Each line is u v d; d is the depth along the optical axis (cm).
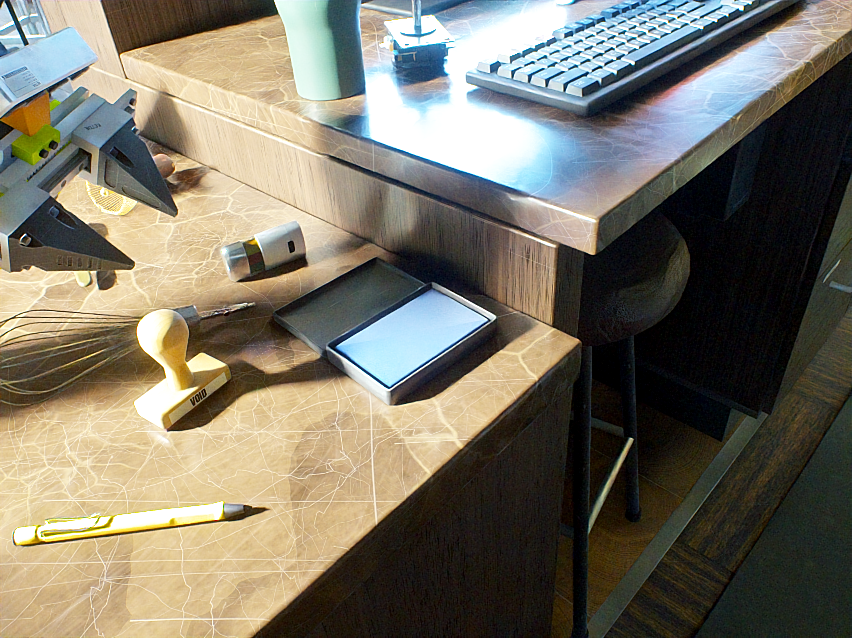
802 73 66.4
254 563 39.5
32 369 54.2
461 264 58.6
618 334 80.2
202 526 41.7
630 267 83.0
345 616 44.0
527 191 50.4
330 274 61.8
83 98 51.2
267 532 41.0
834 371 161.2
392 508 41.9
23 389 52.4
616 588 122.9
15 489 44.8
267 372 52.1
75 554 40.7
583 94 59.5
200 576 39.1
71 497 44.0
